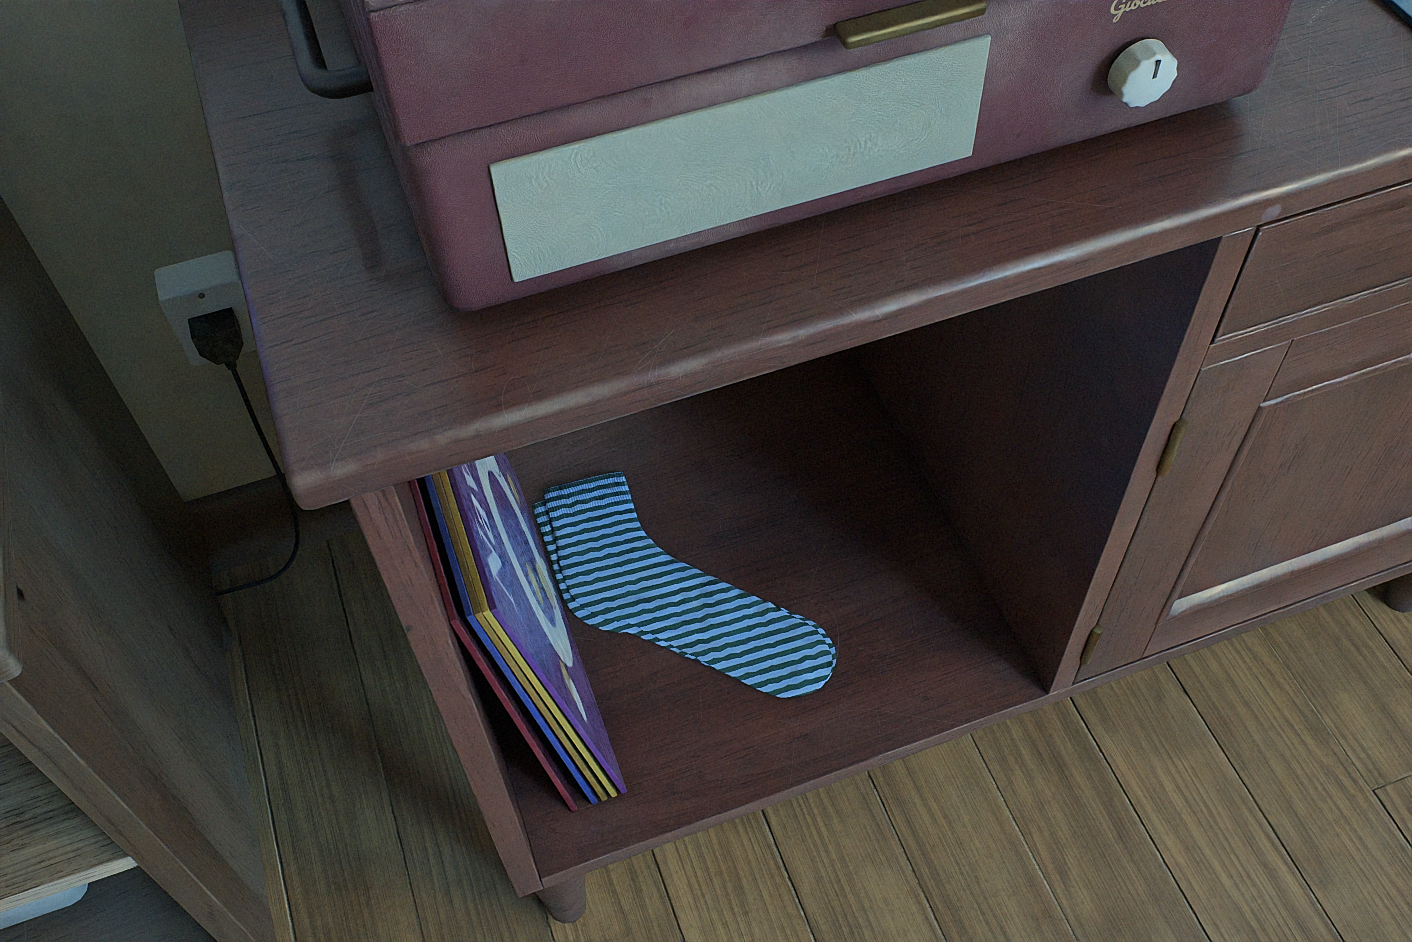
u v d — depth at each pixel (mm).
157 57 927
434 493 820
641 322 588
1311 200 642
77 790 727
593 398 569
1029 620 1064
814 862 1163
